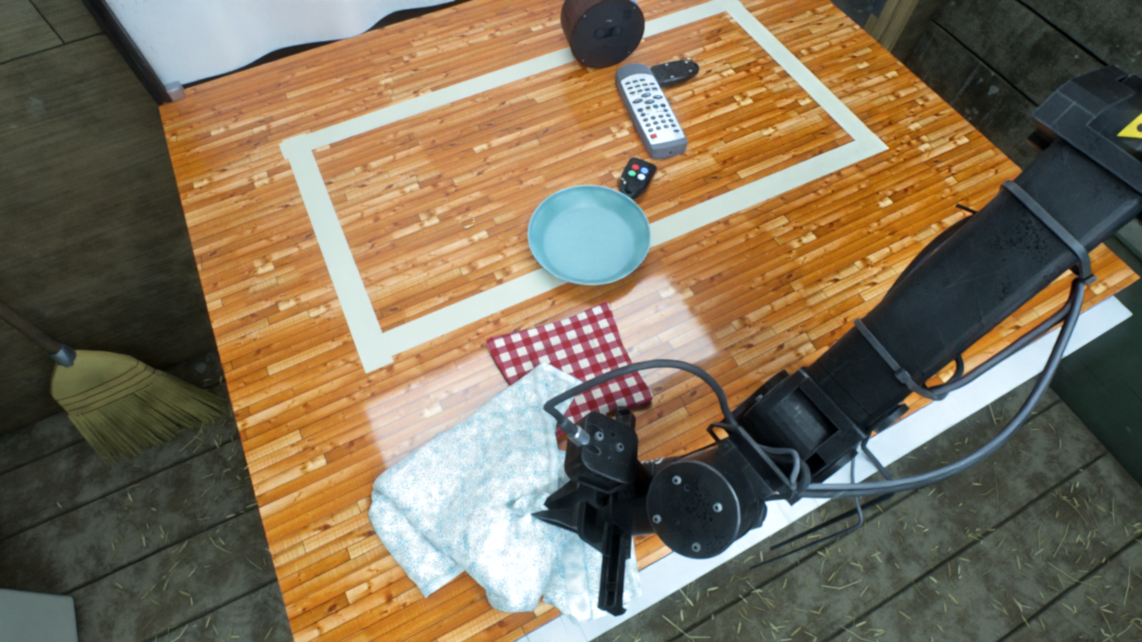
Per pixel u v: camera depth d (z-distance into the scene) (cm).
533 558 51.8
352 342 67.0
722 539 36.4
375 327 67.9
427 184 78.0
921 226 75.5
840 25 94.7
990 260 32.1
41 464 145.7
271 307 69.0
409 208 76.1
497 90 86.6
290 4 85.8
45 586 132.3
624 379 63.6
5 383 135.4
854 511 68.1
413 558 54.6
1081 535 139.8
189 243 128.8
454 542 52.3
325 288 70.3
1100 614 131.5
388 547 55.6
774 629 130.1
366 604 54.2
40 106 93.5
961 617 131.3
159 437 149.4
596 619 54.1
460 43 91.6
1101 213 28.8
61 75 91.5
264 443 61.3
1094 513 142.2
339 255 72.5
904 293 35.0
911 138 82.9
